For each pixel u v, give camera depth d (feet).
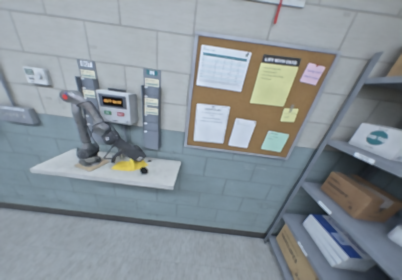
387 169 1.949
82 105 2.299
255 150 3.226
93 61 2.577
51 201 4.375
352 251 2.692
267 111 2.820
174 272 3.592
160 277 3.465
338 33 2.257
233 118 2.913
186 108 2.900
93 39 2.433
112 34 2.390
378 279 2.708
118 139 2.602
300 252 3.409
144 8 2.221
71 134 3.287
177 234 4.517
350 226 2.341
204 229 4.658
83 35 2.414
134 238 4.240
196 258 3.949
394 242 2.157
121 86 2.761
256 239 4.692
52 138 3.357
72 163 2.853
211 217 4.393
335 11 2.142
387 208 2.360
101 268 3.485
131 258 3.757
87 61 2.579
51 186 4.081
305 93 2.640
